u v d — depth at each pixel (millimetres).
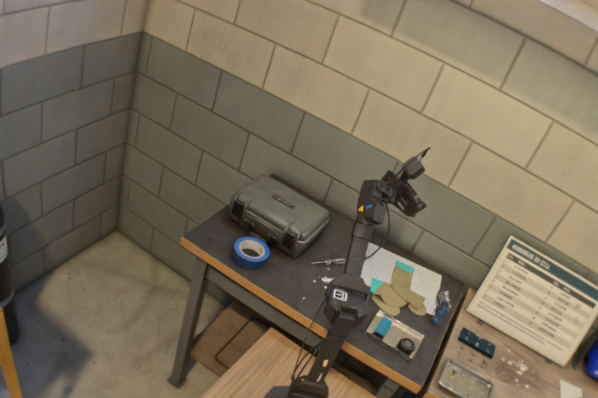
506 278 1710
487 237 1777
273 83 1937
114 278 2527
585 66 1382
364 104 1797
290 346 1568
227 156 2196
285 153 2046
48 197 2135
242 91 2020
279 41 1849
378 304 1653
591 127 1447
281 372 1476
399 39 1636
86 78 1975
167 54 2123
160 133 2334
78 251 2563
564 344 1645
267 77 1938
